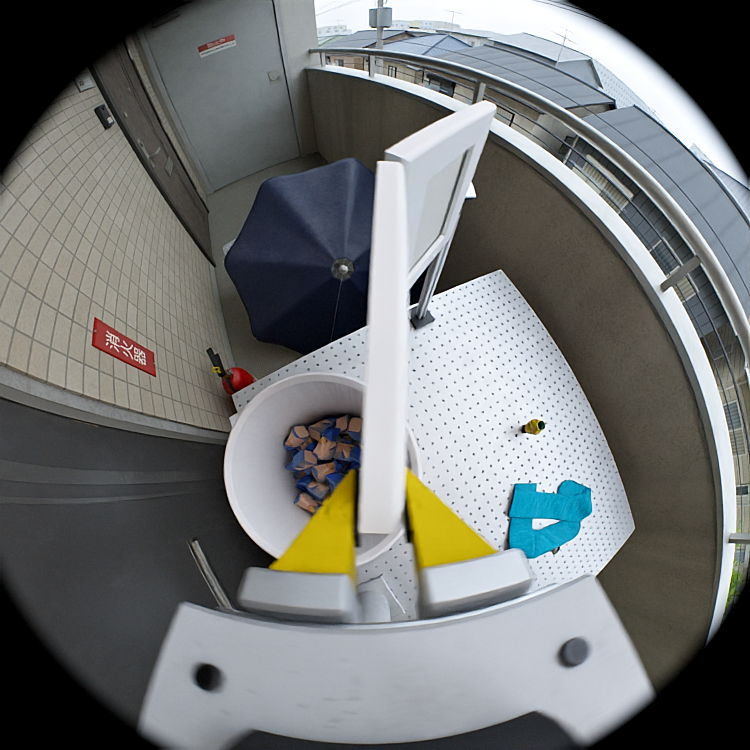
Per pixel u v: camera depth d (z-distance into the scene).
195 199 1.498
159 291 0.770
